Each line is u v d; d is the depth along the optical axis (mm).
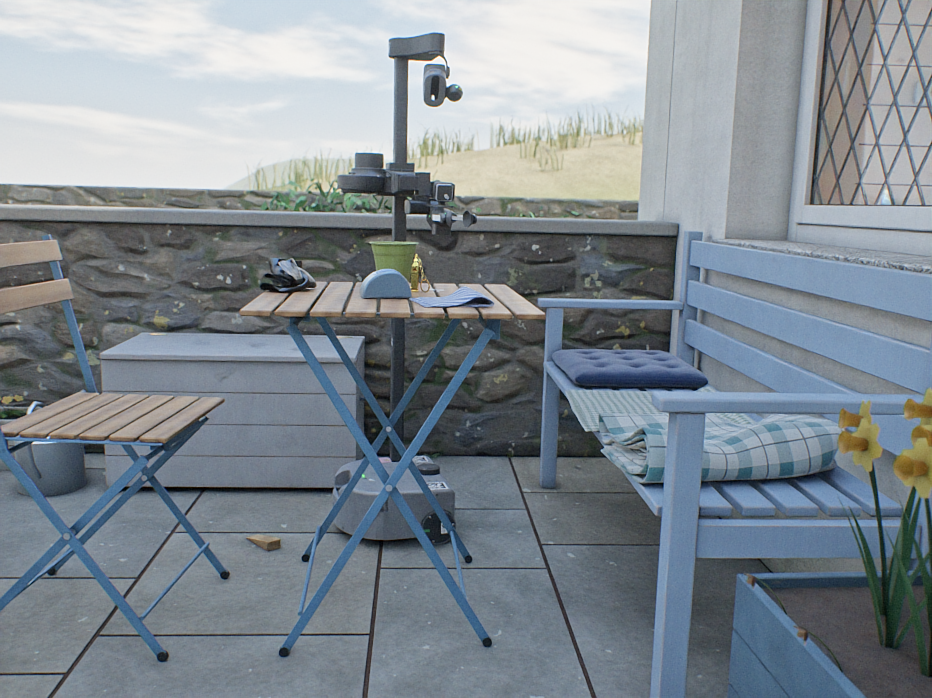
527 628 1982
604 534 2560
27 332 3140
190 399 2075
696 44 3036
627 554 2418
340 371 2782
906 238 2069
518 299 1954
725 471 1625
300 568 2270
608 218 6378
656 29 3554
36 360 3159
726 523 1500
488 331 1758
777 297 2321
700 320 2947
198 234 3118
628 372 2485
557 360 2741
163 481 2807
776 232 2735
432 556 1850
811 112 2559
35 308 3128
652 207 3572
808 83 2577
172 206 6180
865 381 1860
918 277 1552
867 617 1293
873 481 1161
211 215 3091
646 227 3190
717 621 2039
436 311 1704
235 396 2775
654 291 3252
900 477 1054
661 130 3458
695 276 2870
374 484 2459
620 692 1731
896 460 1060
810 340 1973
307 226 3120
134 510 2654
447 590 2164
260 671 1773
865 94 2292
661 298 3258
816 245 2400
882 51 2211
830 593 1370
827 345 1891
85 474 2979
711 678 1791
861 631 1249
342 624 1978
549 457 2944
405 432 3285
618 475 3124
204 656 1825
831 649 1196
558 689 1736
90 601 2056
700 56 2991
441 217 2063
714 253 2619
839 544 1508
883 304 1667
